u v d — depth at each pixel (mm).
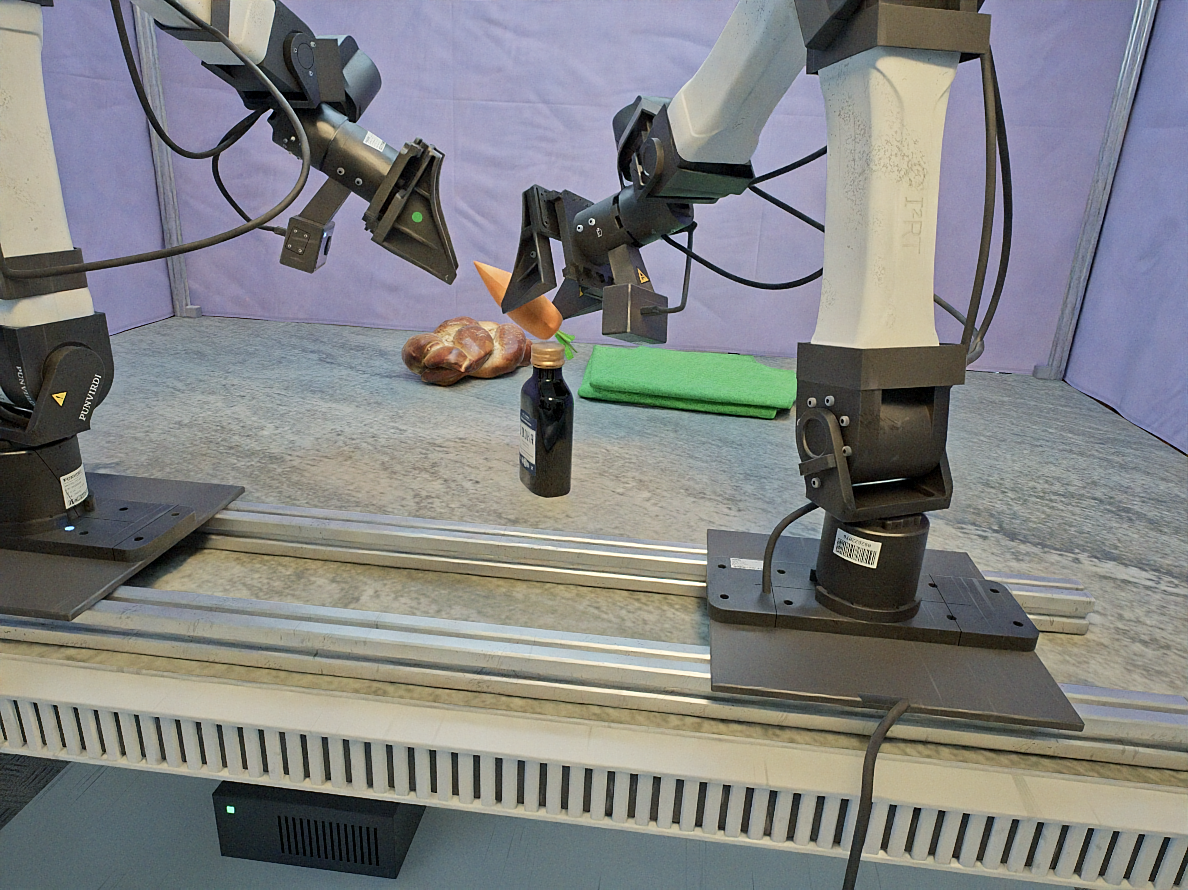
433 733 447
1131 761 443
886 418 468
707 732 454
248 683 478
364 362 1177
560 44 1214
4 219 492
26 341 508
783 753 446
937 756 445
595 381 1028
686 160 637
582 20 1201
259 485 745
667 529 699
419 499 733
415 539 602
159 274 1364
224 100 1299
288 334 1320
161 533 549
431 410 980
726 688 438
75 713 465
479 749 437
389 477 778
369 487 753
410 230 759
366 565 615
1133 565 677
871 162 444
